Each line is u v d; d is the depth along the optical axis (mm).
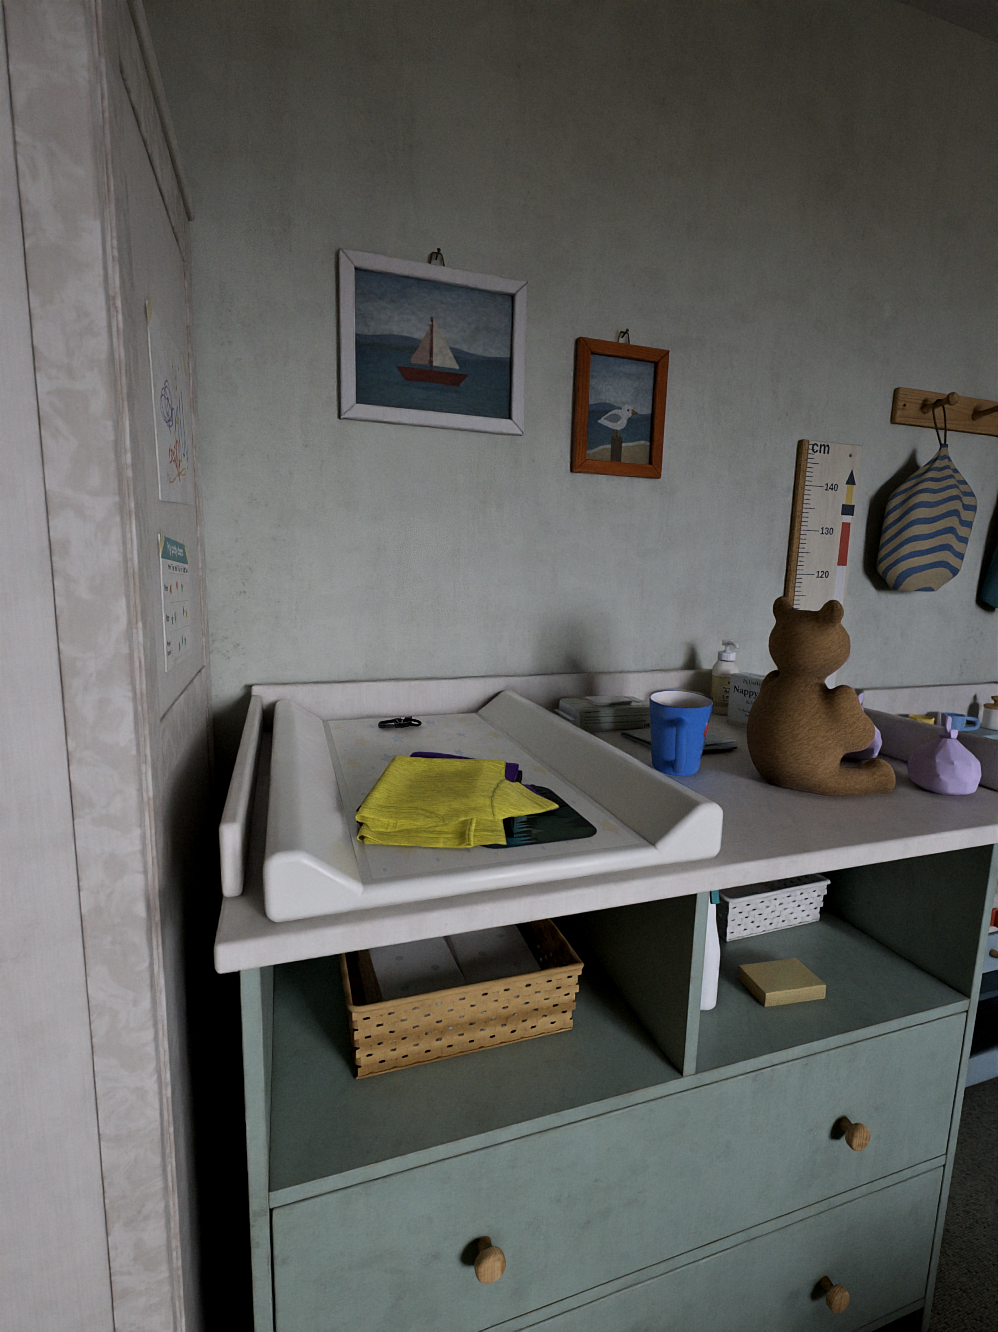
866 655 1572
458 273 1104
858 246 1380
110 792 558
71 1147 598
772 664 1482
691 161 1228
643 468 1277
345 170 1040
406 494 1152
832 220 1349
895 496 1441
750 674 1233
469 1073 752
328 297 1061
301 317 1052
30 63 466
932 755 855
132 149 604
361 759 883
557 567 1269
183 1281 680
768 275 1321
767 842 692
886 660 1596
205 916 951
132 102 600
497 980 771
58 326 495
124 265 540
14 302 487
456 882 556
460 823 637
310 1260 628
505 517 1219
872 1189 903
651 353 1243
